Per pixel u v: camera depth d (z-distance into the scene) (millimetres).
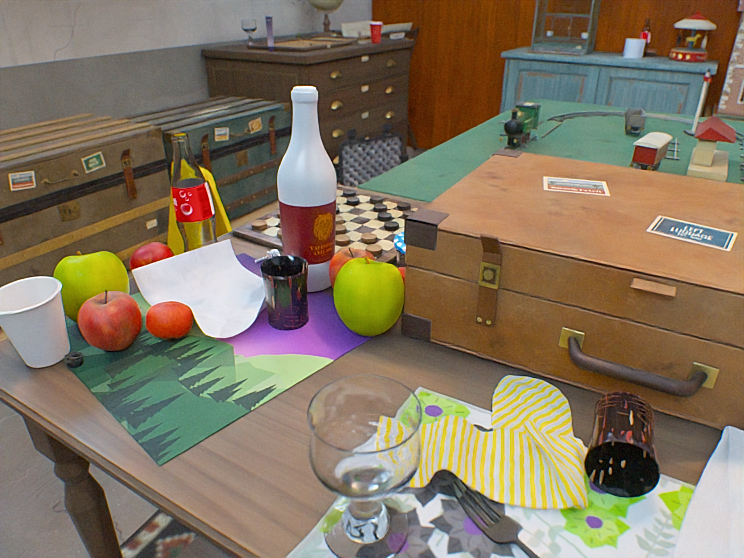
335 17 3794
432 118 4248
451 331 666
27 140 1850
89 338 633
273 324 712
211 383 615
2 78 2095
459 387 613
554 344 604
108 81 2483
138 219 2031
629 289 537
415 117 4321
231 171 2413
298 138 716
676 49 3051
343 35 3742
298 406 584
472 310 639
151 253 789
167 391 602
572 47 3286
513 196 704
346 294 661
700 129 1412
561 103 2257
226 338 694
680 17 3159
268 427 555
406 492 483
